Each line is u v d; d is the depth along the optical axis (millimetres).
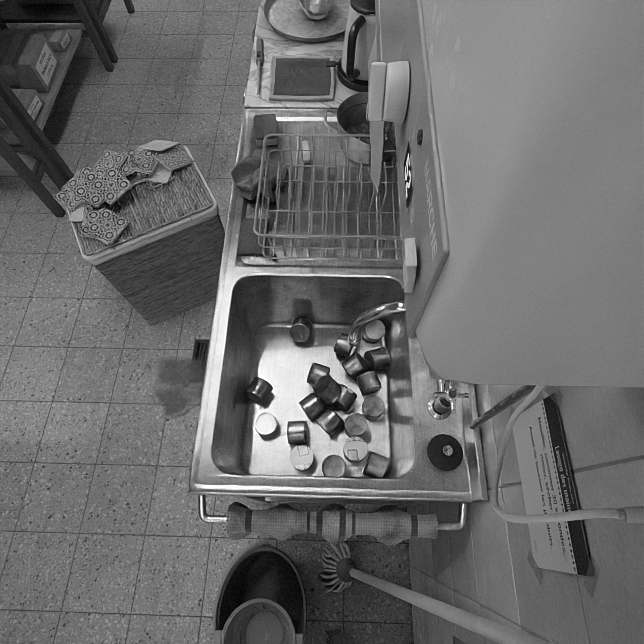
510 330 198
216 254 1805
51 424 1829
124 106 2635
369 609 1537
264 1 1552
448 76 209
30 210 2310
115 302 2069
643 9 86
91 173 1529
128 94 2680
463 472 874
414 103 283
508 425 438
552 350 213
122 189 1513
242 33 2917
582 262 145
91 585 1580
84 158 2461
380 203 1140
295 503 1686
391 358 1202
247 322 1206
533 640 535
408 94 308
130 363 1938
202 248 1732
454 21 200
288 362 1256
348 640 1415
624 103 99
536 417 617
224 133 2528
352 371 1182
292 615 1529
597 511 290
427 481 868
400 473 948
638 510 290
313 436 1166
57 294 2092
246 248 1103
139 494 1708
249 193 1179
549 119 117
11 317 2043
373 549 1616
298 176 1216
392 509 919
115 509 1686
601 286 156
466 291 194
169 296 1890
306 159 1204
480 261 174
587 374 245
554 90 113
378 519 888
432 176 226
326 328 1299
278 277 1085
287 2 1545
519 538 677
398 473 976
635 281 152
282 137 1278
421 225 253
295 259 1100
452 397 825
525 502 647
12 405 1866
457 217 189
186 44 2876
